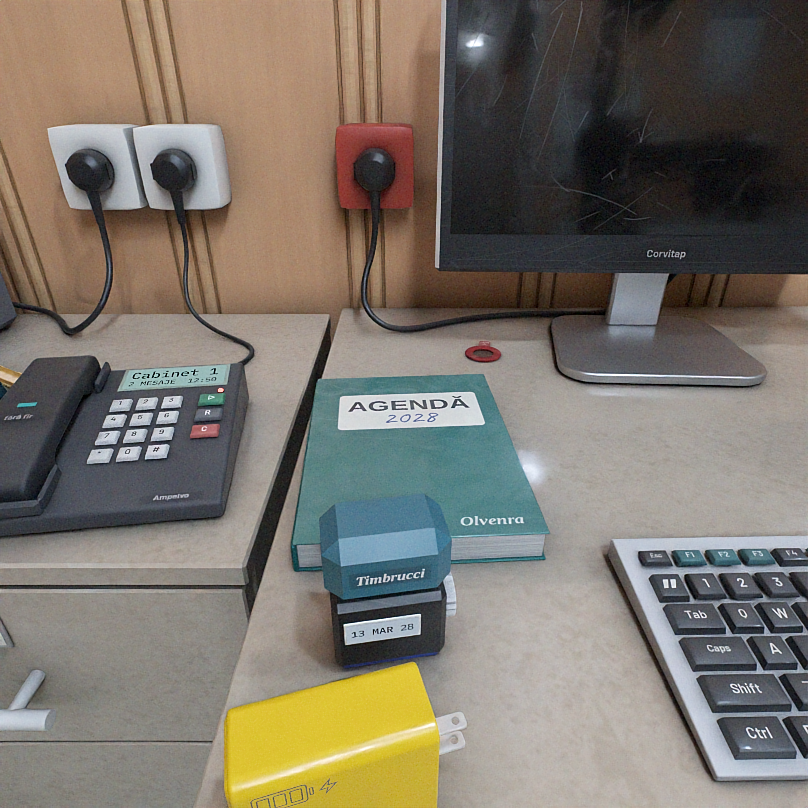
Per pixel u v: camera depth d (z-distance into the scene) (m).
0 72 0.617
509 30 0.482
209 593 0.353
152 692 0.402
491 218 0.545
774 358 0.589
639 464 0.428
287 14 0.587
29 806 0.479
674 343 0.595
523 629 0.300
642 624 0.297
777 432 0.466
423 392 0.484
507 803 0.228
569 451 0.444
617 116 0.503
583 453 0.441
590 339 0.606
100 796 0.471
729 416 0.488
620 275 0.612
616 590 0.322
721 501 0.390
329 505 0.355
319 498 0.361
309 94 0.622
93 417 0.433
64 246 0.708
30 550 0.354
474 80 0.498
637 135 0.508
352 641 0.265
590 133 0.510
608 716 0.259
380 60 0.607
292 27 0.593
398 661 0.284
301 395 0.528
